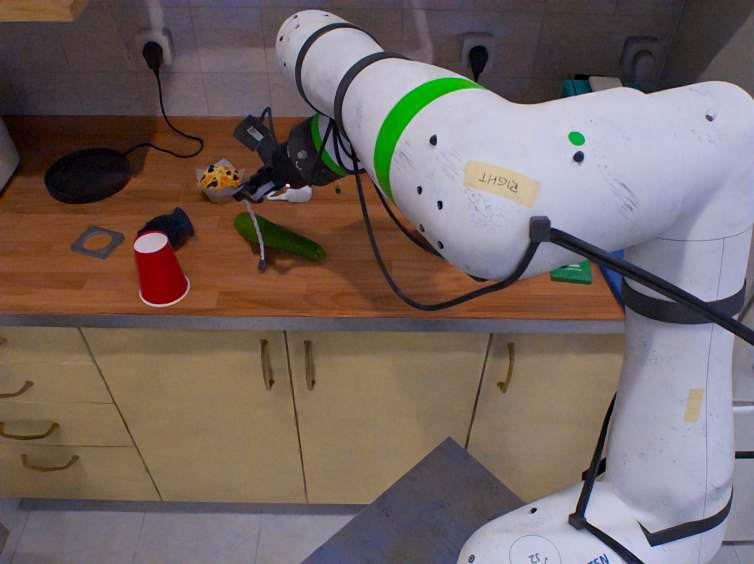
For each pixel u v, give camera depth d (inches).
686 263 20.23
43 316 43.85
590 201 16.69
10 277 45.94
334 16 29.87
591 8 52.09
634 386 23.59
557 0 51.65
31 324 44.46
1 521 66.60
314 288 45.65
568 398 52.50
